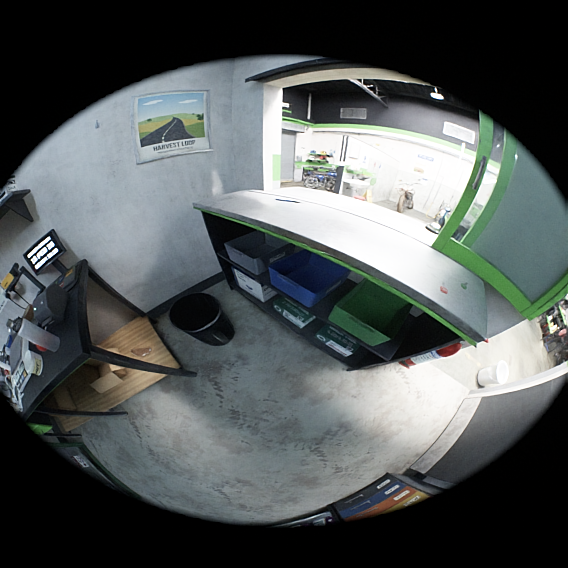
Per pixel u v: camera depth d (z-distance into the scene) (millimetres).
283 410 789
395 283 313
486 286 349
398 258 354
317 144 4242
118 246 662
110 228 556
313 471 392
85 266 501
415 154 2480
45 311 200
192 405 765
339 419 723
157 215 716
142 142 286
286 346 1118
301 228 434
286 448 569
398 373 925
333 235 412
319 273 911
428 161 2407
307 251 870
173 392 814
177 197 714
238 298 1407
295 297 767
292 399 846
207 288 1474
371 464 371
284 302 1104
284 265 819
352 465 398
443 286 289
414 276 310
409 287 292
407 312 581
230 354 1062
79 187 253
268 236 1042
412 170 3115
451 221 308
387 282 327
